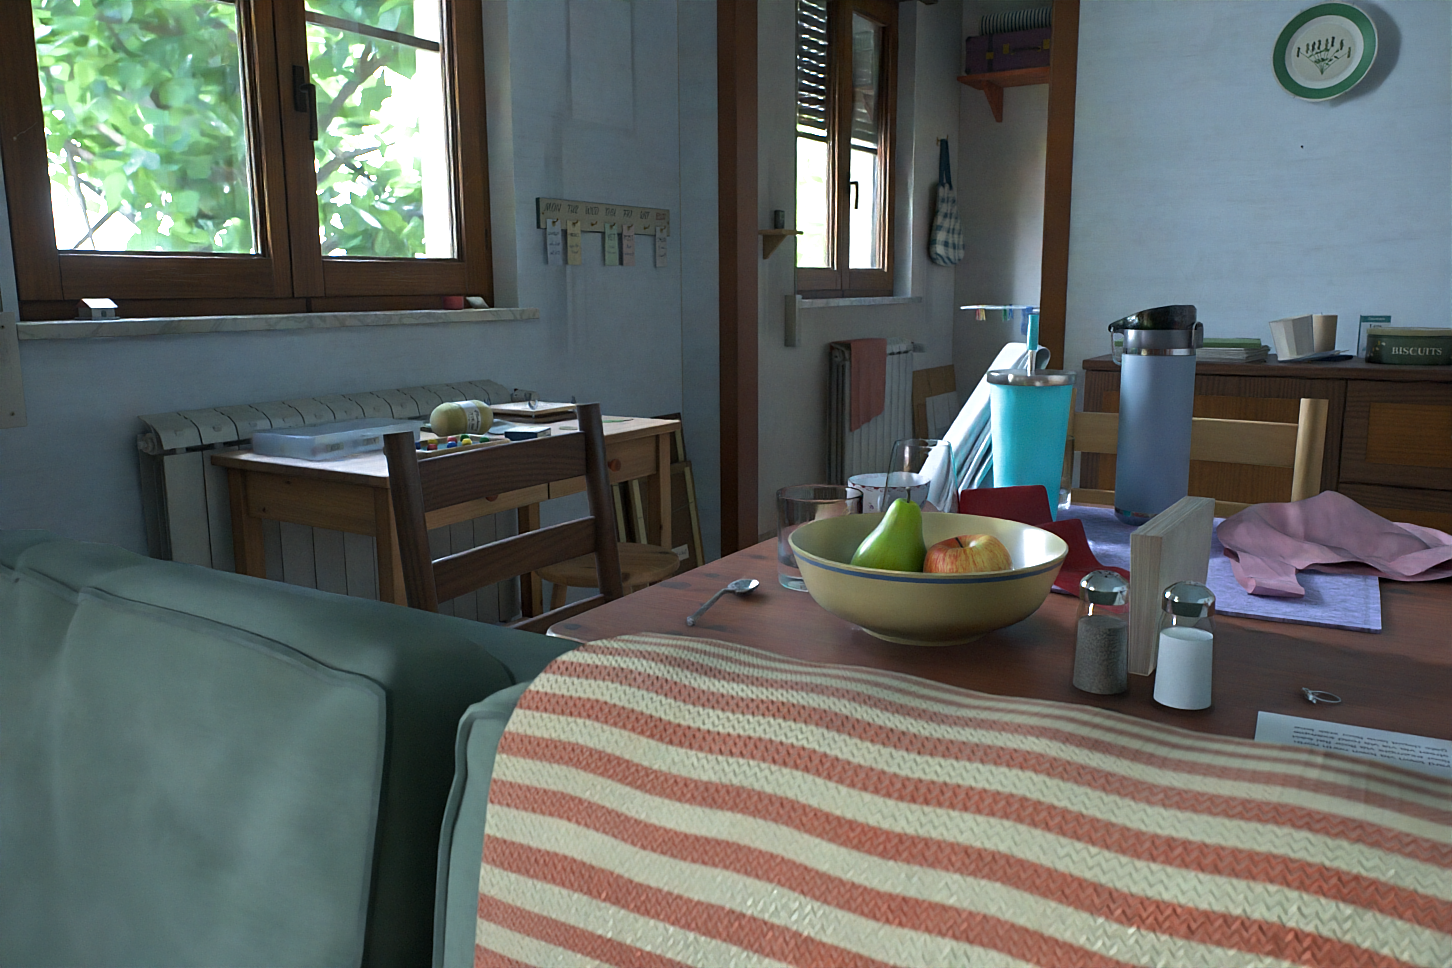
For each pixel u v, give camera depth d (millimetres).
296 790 505
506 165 3005
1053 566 854
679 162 3648
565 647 746
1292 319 2415
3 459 1965
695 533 3729
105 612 604
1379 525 1175
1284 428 1514
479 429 2343
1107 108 2926
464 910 450
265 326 2333
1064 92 2971
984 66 5320
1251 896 294
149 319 2122
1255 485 2454
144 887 566
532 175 3058
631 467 2538
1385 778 332
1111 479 2617
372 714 497
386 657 516
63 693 603
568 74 3149
